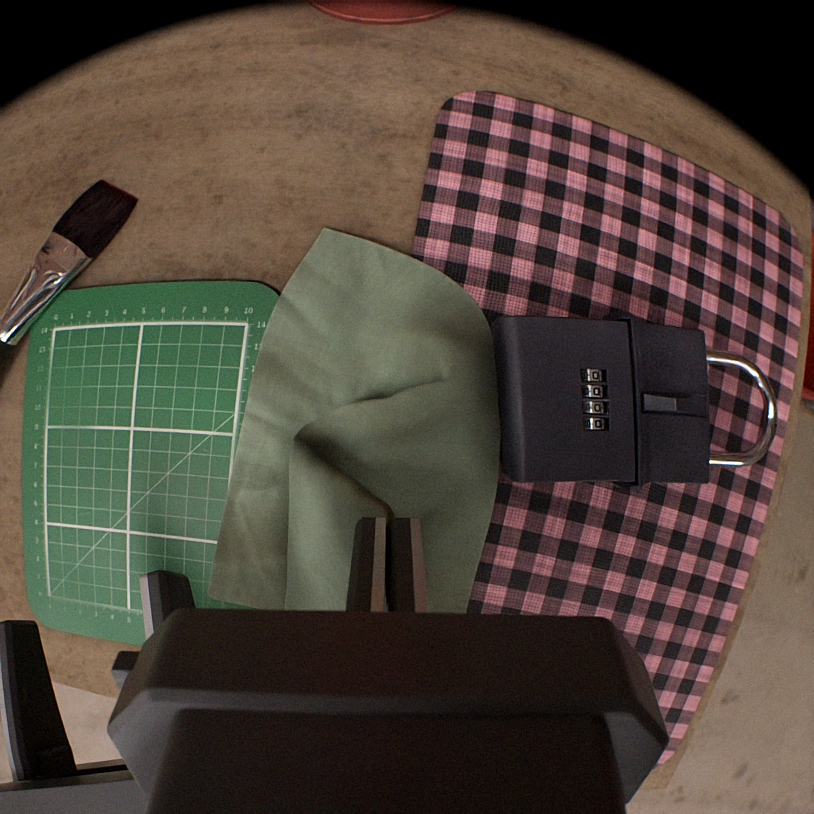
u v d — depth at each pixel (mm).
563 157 172
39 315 215
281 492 245
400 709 99
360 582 142
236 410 232
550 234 190
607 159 169
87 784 158
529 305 205
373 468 235
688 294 192
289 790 88
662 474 205
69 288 212
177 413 233
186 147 181
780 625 1188
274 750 94
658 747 104
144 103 168
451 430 218
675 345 183
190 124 175
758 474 221
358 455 233
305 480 206
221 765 92
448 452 227
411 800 87
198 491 247
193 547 258
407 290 206
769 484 222
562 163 173
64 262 199
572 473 209
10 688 181
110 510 253
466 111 167
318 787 89
